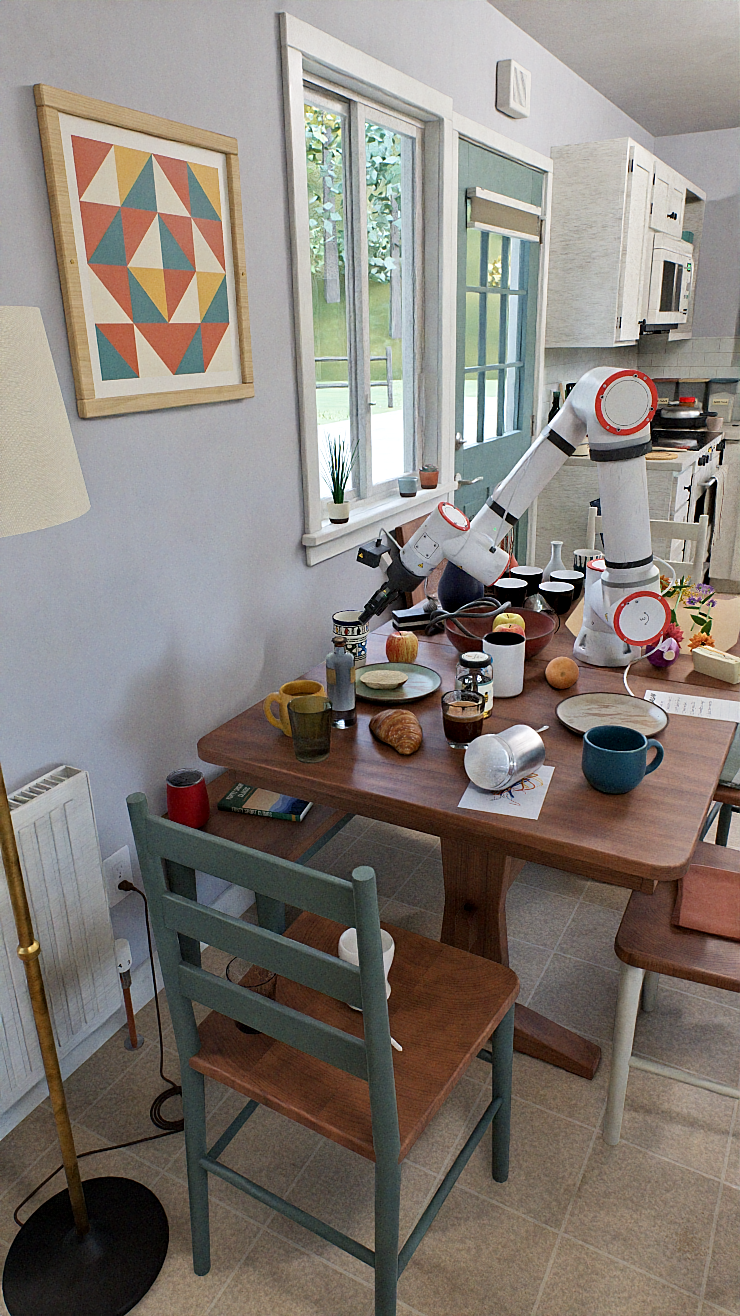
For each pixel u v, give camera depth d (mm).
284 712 1589
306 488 2272
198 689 2021
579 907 2312
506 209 3141
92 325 1574
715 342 5054
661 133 4786
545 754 1527
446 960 1472
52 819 1545
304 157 2041
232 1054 1290
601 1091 1757
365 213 2438
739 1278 1410
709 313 5029
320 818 1909
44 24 1410
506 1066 1473
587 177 3454
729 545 4813
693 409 4724
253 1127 1694
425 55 2500
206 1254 1420
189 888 1952
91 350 1581
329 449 2406
